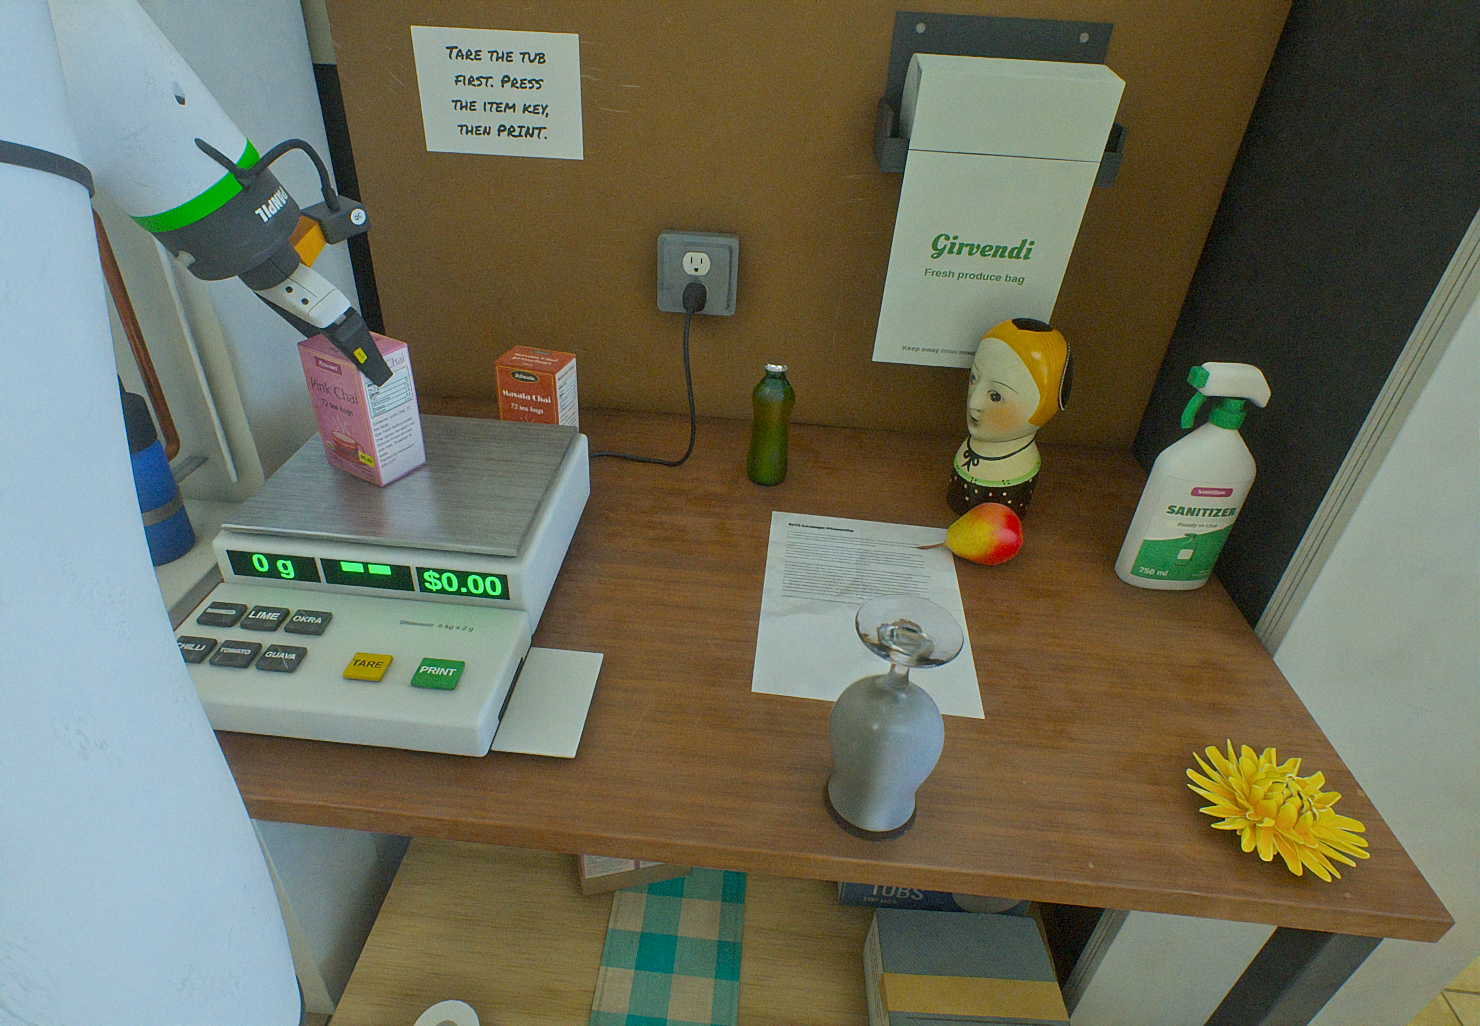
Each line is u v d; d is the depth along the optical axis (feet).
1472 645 2.590
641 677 2.482
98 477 0.713
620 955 3.997
